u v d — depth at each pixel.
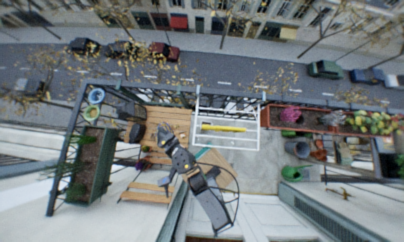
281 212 1.180
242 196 1.445
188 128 0.929
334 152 1.176
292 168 1.458
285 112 0.683
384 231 0.613
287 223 1.013
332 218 0.824
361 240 0.640
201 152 1.446
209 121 1.680
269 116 0.762
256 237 0.838
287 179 1.398
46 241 0.424
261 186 1.514
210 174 0.742
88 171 0.668
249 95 0.710
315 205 0.983
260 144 1.628
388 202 0.980
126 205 0.747
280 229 0.931
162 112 0.983
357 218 0.754
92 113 0.714
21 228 0.451
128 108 0.734
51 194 0.571
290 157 1.598
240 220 1.019
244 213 1.124
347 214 0.805
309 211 1.040
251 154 1.597
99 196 0.686
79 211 0.629
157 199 0.767
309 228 0.947
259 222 1.023
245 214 1.109
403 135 0.822
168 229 0.626
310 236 0.863
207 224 0.941
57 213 0.584
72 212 0.612
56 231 0.479
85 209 0.654
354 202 0.991
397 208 0.867
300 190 1.233
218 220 0.395
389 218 0.737
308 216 1.025
